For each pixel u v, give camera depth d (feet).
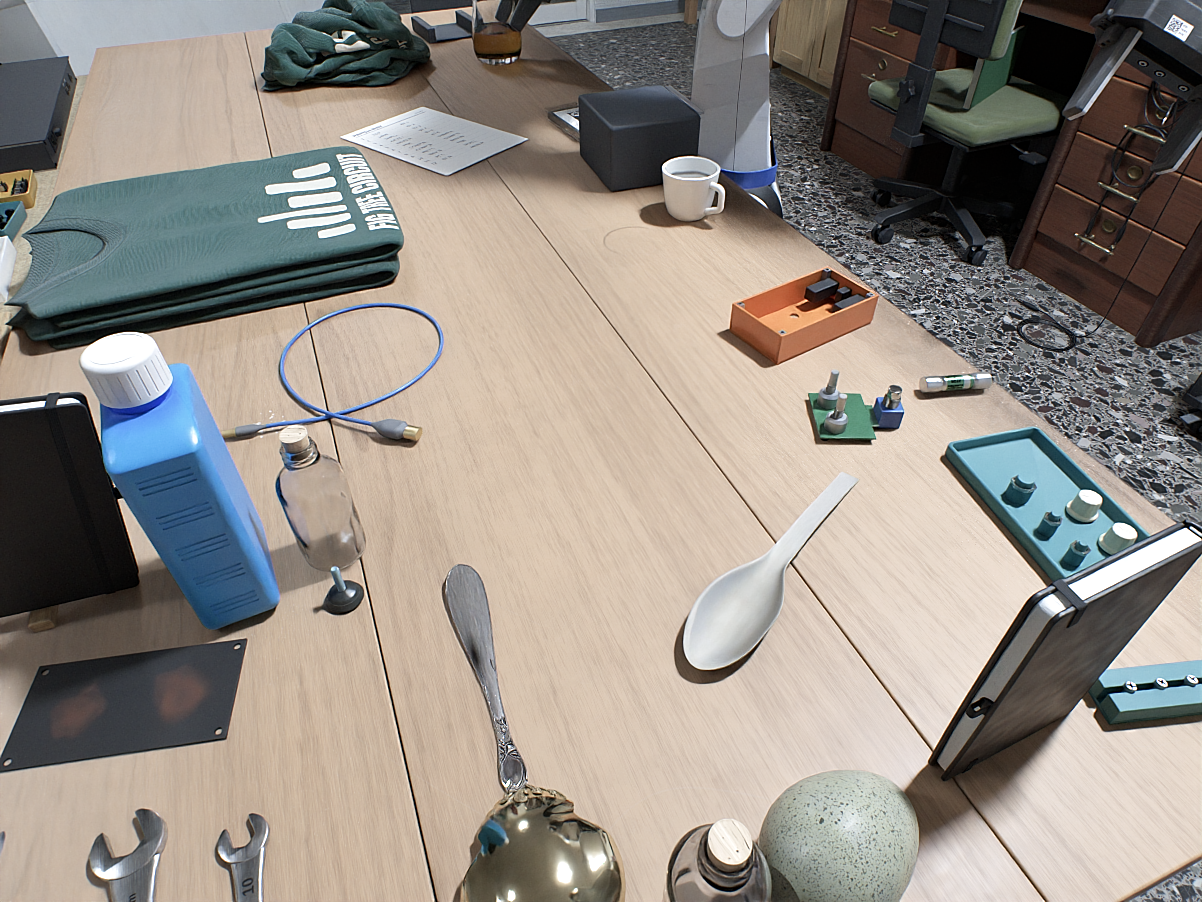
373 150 3.249
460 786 1.243
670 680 1.380
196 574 1.340
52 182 3.367
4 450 1.259
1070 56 8.342
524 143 3.285
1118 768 1.251
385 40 3.830
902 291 7.187
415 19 4.526
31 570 1.414
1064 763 1.258
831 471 1.773
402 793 1.236
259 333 2.228
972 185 8.894
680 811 1.210
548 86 3.840
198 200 2.630
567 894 1.069
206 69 4.125
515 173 3.052
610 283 2.412
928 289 7.207
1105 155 6.375
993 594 1.510
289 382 2.052
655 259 2.522
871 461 1.796
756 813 1.206
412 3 12.060
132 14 5.729
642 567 1.572
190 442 1.192
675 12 14.837
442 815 1.210
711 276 2.436
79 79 4.448
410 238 2.654
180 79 4.002
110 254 2.372
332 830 1.195
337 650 1.435
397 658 1.421
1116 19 1.760
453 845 1.176
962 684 1.367
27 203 3.155
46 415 1.254
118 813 1.219
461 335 2.207
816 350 2.129
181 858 1.168
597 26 14.220
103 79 4.019
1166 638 1.431
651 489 1.737
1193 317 6.449
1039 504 1.674
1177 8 1.699
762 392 1.994
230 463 1.454
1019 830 1.182
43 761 1.277
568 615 1.487
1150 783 1.232
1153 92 5.870
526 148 3.243
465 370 2.082
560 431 1.890
